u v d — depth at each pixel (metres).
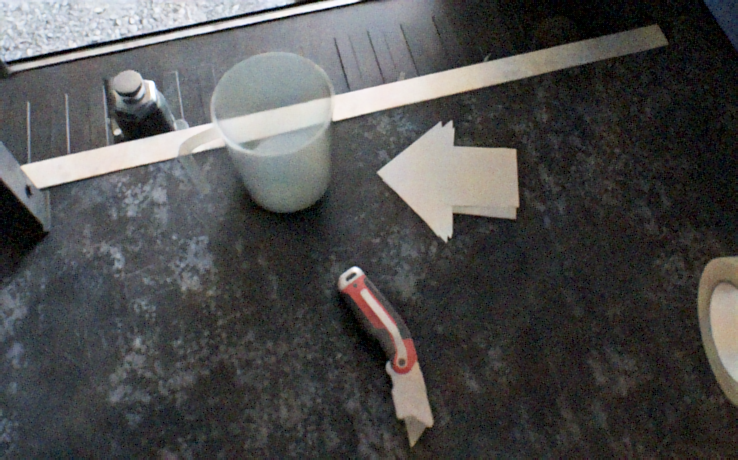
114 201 0.796
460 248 0.772
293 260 0.762
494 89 0.884
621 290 0.750
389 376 0.700
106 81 0.978
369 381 0.697
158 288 0.744
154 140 0.837
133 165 0.819
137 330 0.721
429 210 0.791
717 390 0.697
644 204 0.803
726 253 0.773
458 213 0.794
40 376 0.696
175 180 0.811
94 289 0.743
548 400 0.690
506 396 0.691
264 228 0.781
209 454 0.661
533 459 0.662
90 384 0.692
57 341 0.714
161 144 0.834
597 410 0.686
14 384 0.691
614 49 0.918
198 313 0.731
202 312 0.731
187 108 1.040
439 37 1.117
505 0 1.160
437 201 0.797
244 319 0.728
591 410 0.686
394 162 0.823
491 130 0.853
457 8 1.149
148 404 0.683
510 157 0.829
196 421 0.676
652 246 0.776
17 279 0.747
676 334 0.726
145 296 0.739
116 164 0.819
